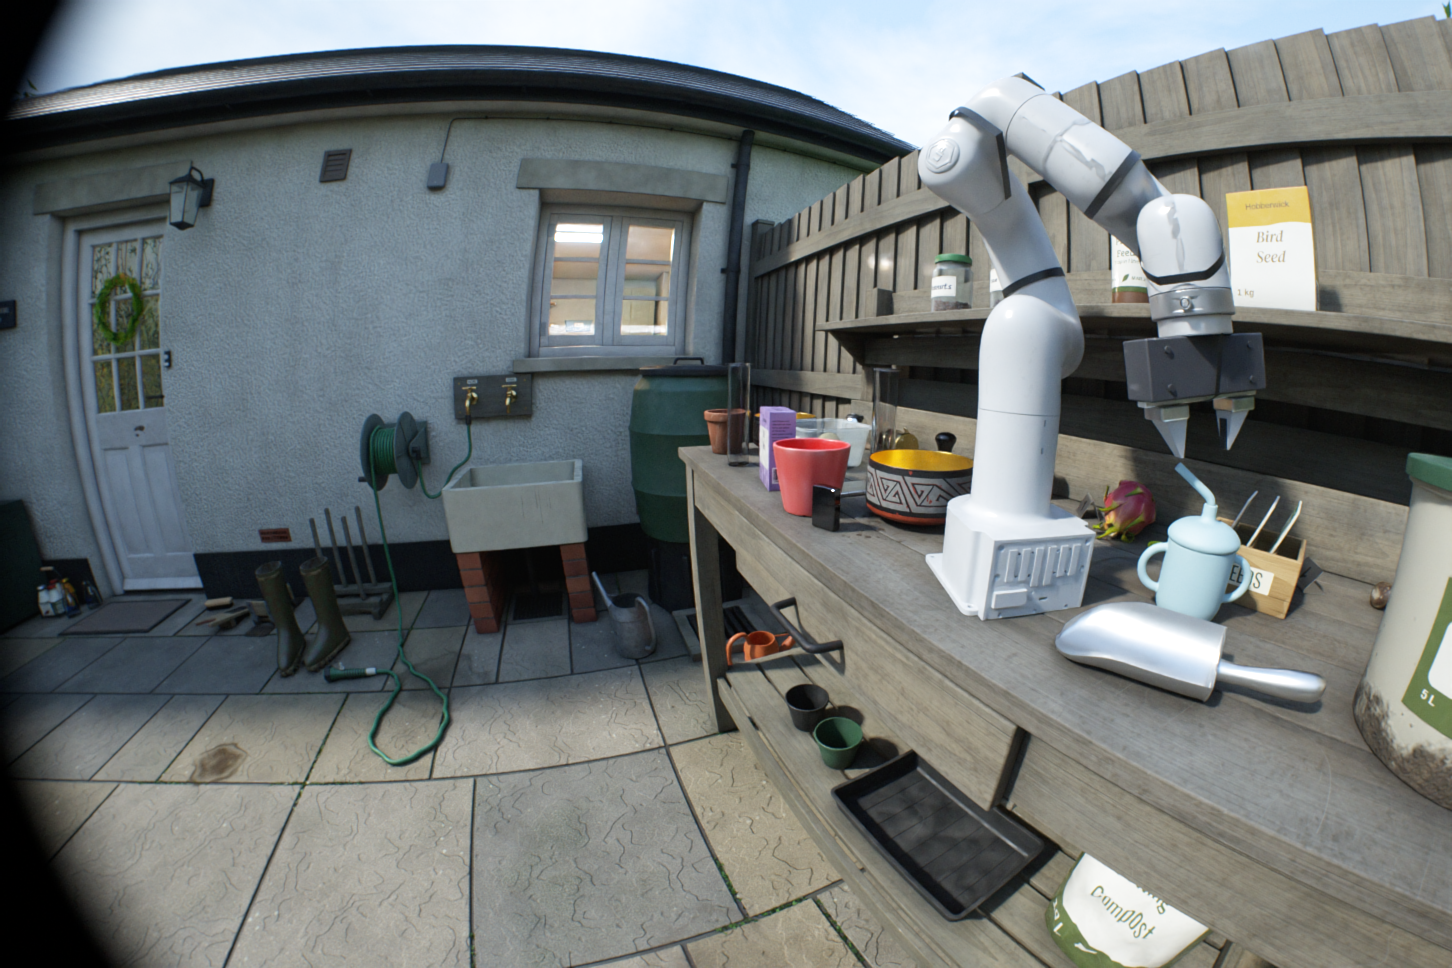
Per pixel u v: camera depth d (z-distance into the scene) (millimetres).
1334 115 337
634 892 582
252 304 754
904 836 649
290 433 986
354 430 1220
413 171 1161
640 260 2138
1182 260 283
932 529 601
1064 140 321
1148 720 227
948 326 922
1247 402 308
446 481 1433
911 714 365
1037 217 482
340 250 1023
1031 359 377
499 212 1486
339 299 1073
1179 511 595
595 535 2022
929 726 345
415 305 1334
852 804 728
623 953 431
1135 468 658
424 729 787
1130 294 566
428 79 935
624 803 823
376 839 397
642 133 1785
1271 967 280
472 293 1499
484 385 1593
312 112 676
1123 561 491
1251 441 564
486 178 1401
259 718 431
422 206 1241
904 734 375
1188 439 660
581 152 1640
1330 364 388
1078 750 225
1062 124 320
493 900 427
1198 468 568
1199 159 582
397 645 1060
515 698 1074
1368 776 117
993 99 353
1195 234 271
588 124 1616
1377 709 141
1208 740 196
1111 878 361
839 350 1615
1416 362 311
